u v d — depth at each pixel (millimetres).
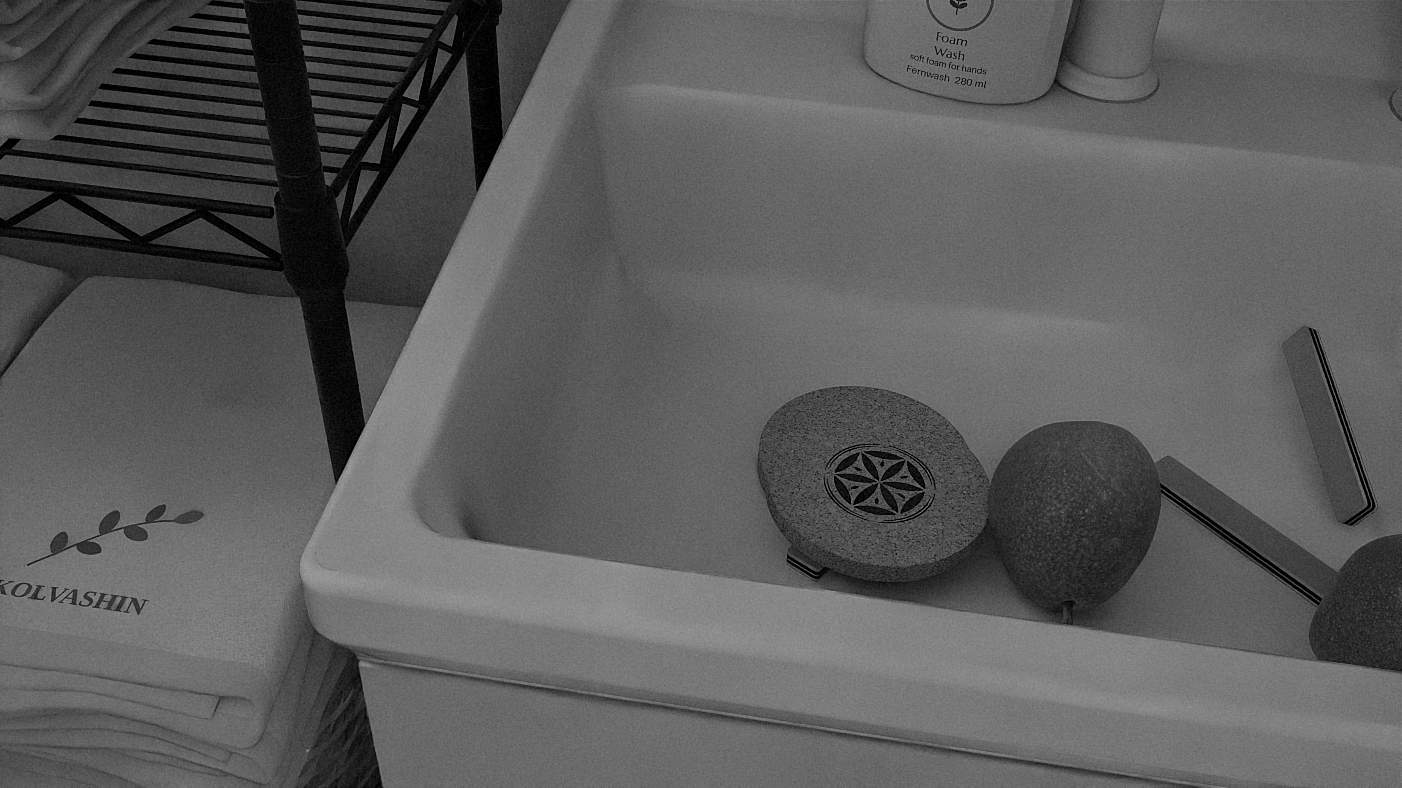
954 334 737
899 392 704
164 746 722
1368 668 427
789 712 444
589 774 537
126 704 703
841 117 697
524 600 434
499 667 452
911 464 623
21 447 806
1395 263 695
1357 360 722
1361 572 548
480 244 572
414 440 486
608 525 622
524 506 587
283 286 1021
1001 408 698
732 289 749
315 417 833
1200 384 719
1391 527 647
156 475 790
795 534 590
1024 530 572
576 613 431
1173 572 619
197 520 762
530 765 539
